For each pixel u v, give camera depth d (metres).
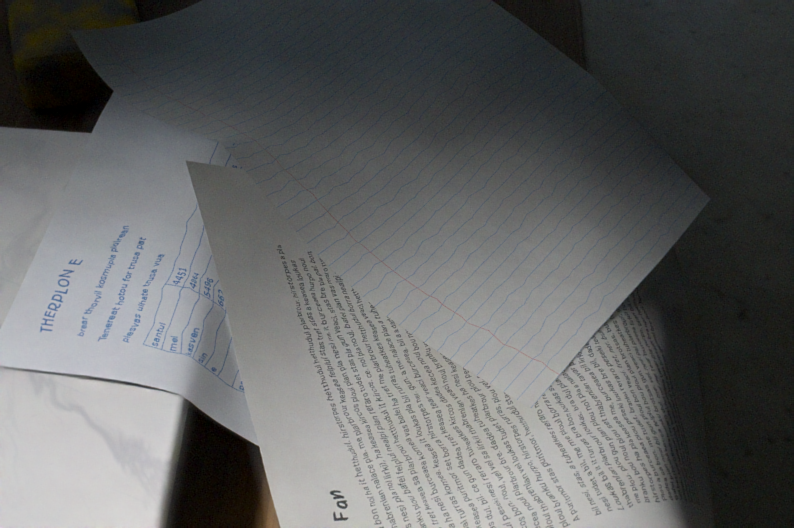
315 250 0.520
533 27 0.670
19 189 0.500
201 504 0.451
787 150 1.760
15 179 0.504
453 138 0.582
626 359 0.515
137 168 0.508
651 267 0.558
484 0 0.657
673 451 0.500
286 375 0.473
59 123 0.592
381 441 0.470
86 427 0.422
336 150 0.564
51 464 0.411
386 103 0.587
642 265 0.556
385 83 0.596
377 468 0.462
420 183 0.566
